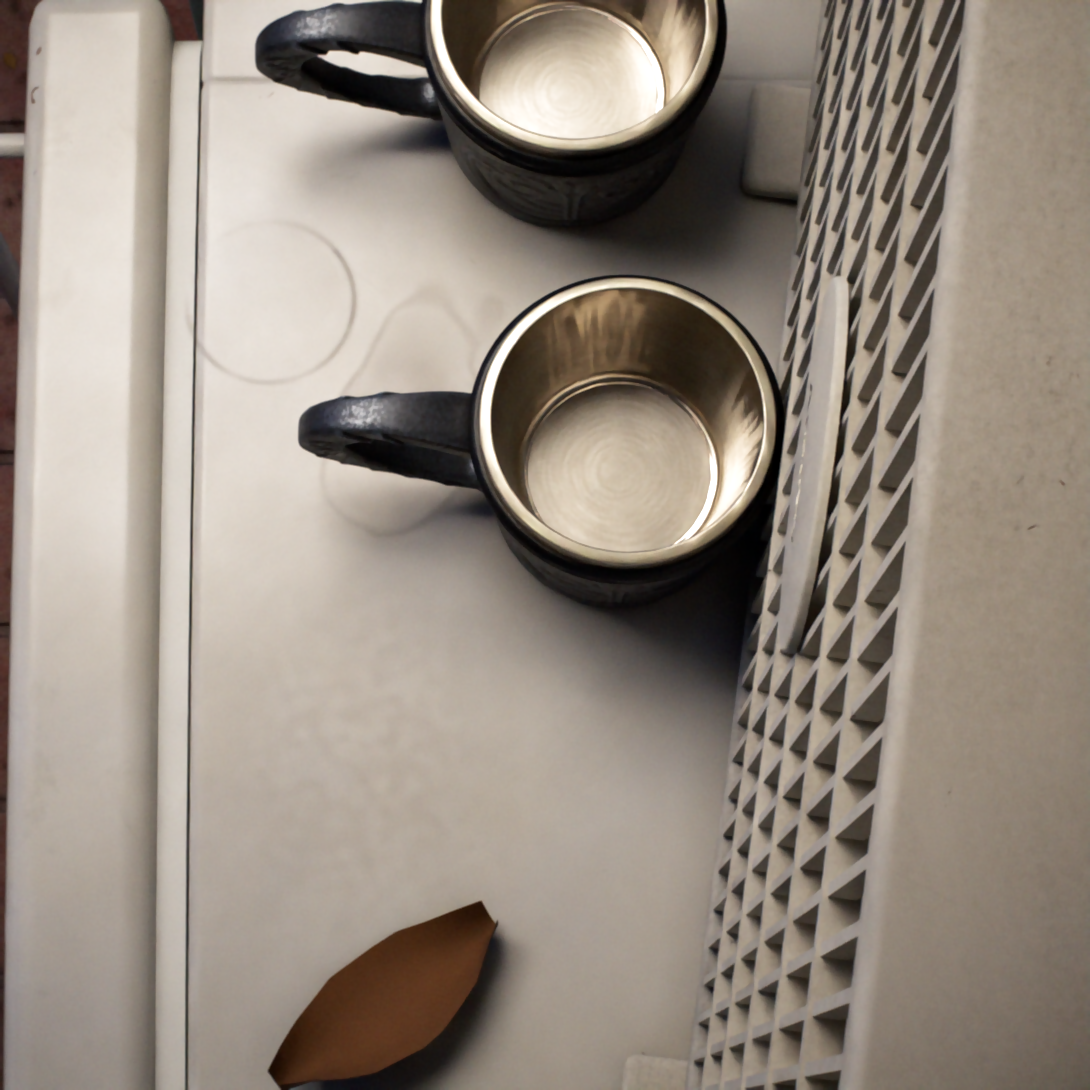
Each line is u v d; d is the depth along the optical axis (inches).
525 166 40.70
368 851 42.42
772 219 44.05
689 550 39.13
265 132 44.17
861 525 28.30
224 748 42.63
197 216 44.88
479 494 43.30
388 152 44.15
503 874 42.39
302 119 44.22
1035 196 23.52
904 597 23.07
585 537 42.33
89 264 43.96
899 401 25.72
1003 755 22.77
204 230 43.94
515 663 42.89
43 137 44.33
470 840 42.46
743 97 44.36
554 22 43.60
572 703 42.81
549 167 40.37
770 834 35.31
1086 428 23.21
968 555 23.03
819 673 29.43
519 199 42.77
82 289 43.90
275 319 43.70
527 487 42.42
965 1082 22.35
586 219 43.59
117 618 43.08
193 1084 41.86
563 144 40.02
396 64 44.37
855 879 24.21
